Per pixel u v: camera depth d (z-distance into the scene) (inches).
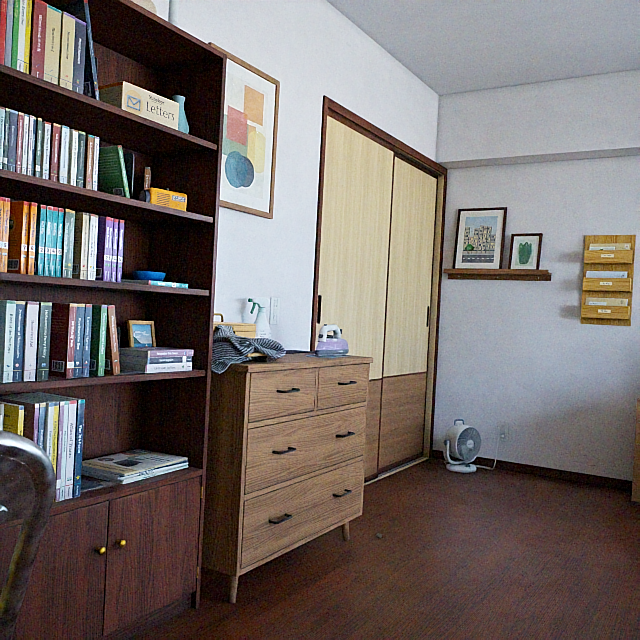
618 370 161.99
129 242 87.78
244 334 95.69
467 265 179.65
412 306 174.81
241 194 107.38
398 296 166.99
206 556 87.79
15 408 64.05
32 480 23.29
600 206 164.80
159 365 79.61
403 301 169.74
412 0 125.91
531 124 165.70
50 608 66.40
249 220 110.67
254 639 78.13
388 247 157.39
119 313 86.92
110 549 72.66
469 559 108.10
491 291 178.47
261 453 88.50
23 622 63.85
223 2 102.43
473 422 180.34
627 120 154.41
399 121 158.33
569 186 168.67
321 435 101.71
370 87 144.94
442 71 161.04
